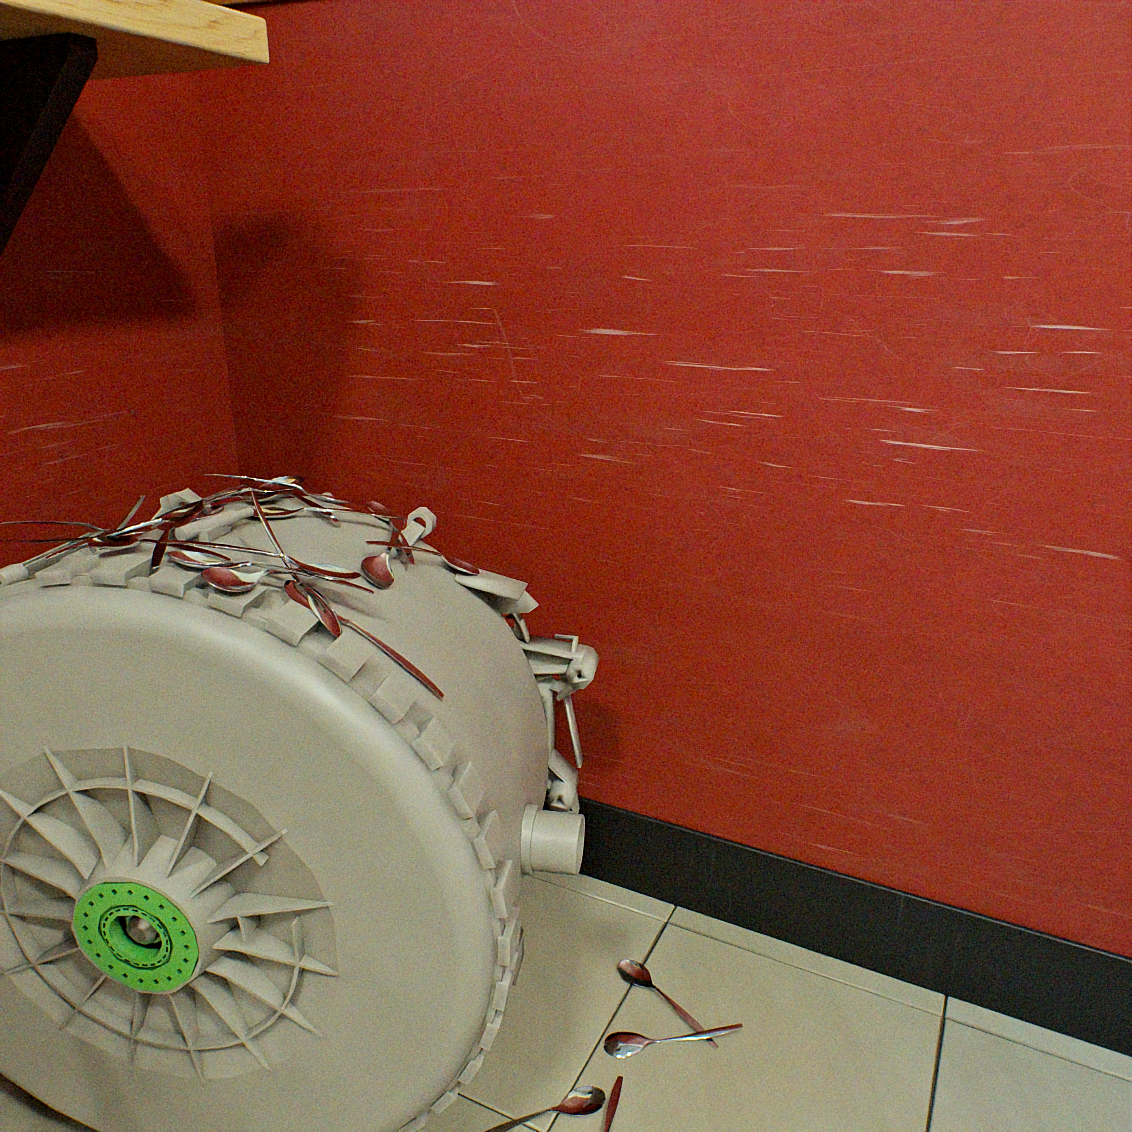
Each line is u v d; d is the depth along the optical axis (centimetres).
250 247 109.9
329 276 106.0
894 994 97.2
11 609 61.4
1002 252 75.2
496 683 77.8
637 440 94.8
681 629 99.1
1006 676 85.2
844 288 81.5
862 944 99.7
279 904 65.5
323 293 107.1
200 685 60.0
